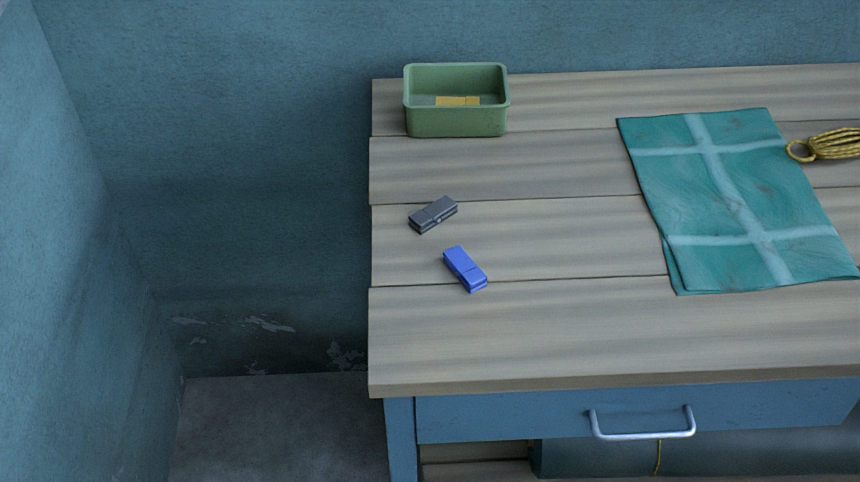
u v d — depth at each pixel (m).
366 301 1.760
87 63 1.283
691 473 1.421
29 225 1.167
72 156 1.328
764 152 1.178
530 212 1.107
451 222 1.095
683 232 1.074
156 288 1.696
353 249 1.634
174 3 1.213
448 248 1.063
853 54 1.338
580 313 0.988
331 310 1.777
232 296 1.726
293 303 1.753
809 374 0.947
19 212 1.138
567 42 1.296
